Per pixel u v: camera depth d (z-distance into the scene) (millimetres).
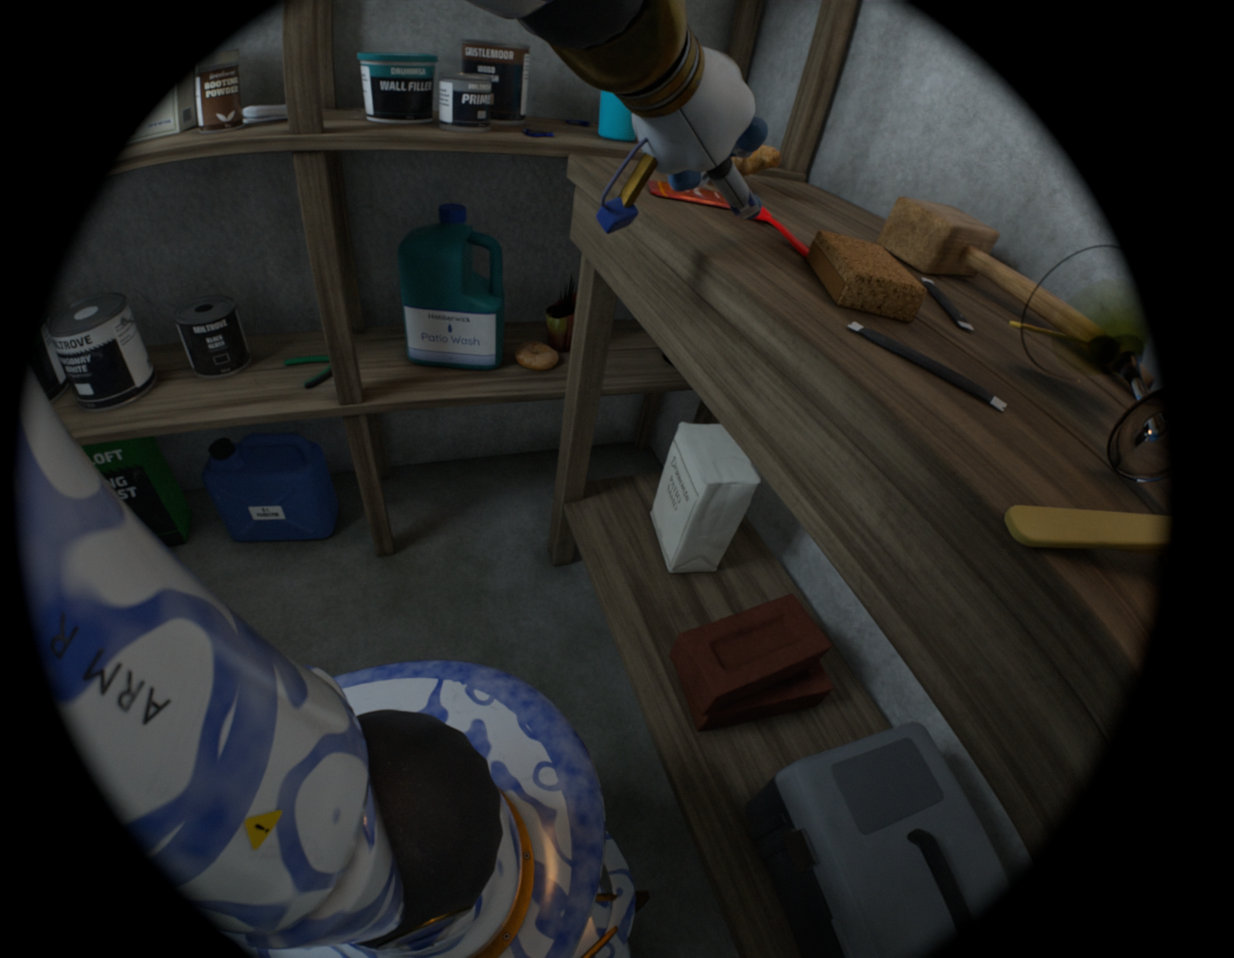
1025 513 201
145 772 83
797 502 346
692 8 822
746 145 354
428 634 1018
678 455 885
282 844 117
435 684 462
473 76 618
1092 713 171
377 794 199
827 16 646
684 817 650
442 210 814
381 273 1002
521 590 1126
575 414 882
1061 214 467
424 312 892
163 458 1016
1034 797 198
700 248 416
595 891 370
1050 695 194
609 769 876
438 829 201
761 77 879
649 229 484
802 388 321
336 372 806
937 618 251
